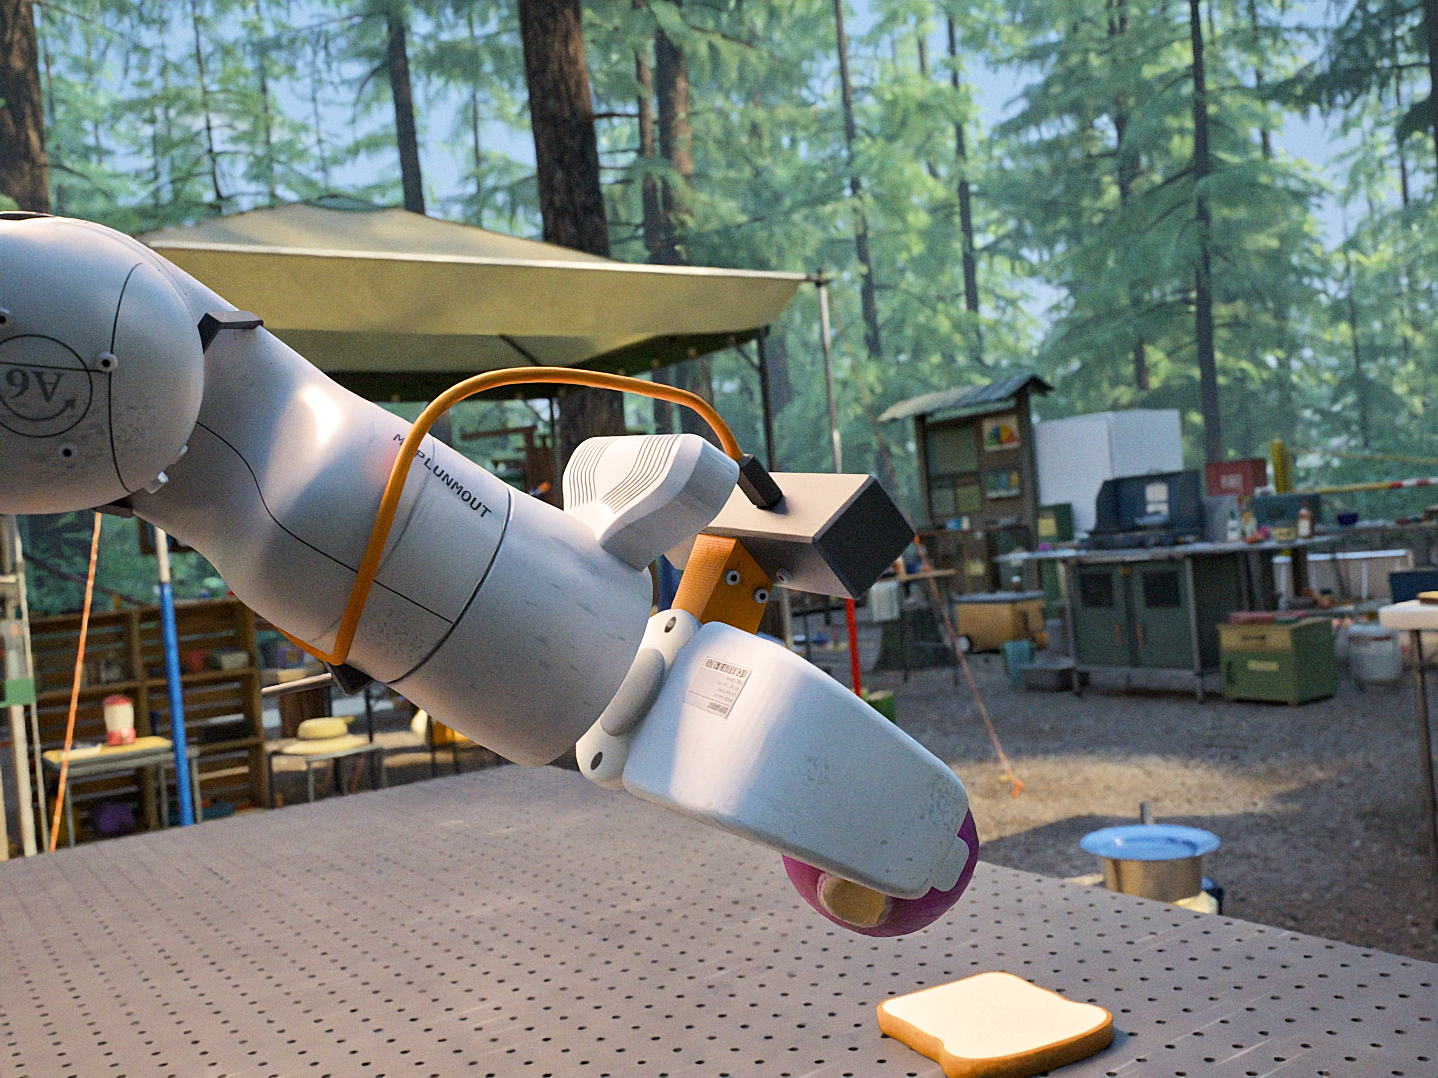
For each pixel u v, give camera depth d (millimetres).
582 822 1448
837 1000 838
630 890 1147
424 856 1351
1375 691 6538
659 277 4497
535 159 8144
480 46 23769
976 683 8199
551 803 1572
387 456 351
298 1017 897
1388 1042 702
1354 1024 729
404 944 1046
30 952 1122
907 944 935
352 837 1479
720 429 407
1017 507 12056
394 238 5397
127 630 5853
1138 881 2503
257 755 6083
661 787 360
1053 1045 707
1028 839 4260
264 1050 841
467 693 368
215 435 371
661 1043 793
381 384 6793
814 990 859
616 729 411
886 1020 772
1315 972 812
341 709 9974
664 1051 780
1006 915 981
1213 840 2559
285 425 363
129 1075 819
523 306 4349
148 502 374
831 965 905
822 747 342
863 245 30987
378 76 24439
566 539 380
